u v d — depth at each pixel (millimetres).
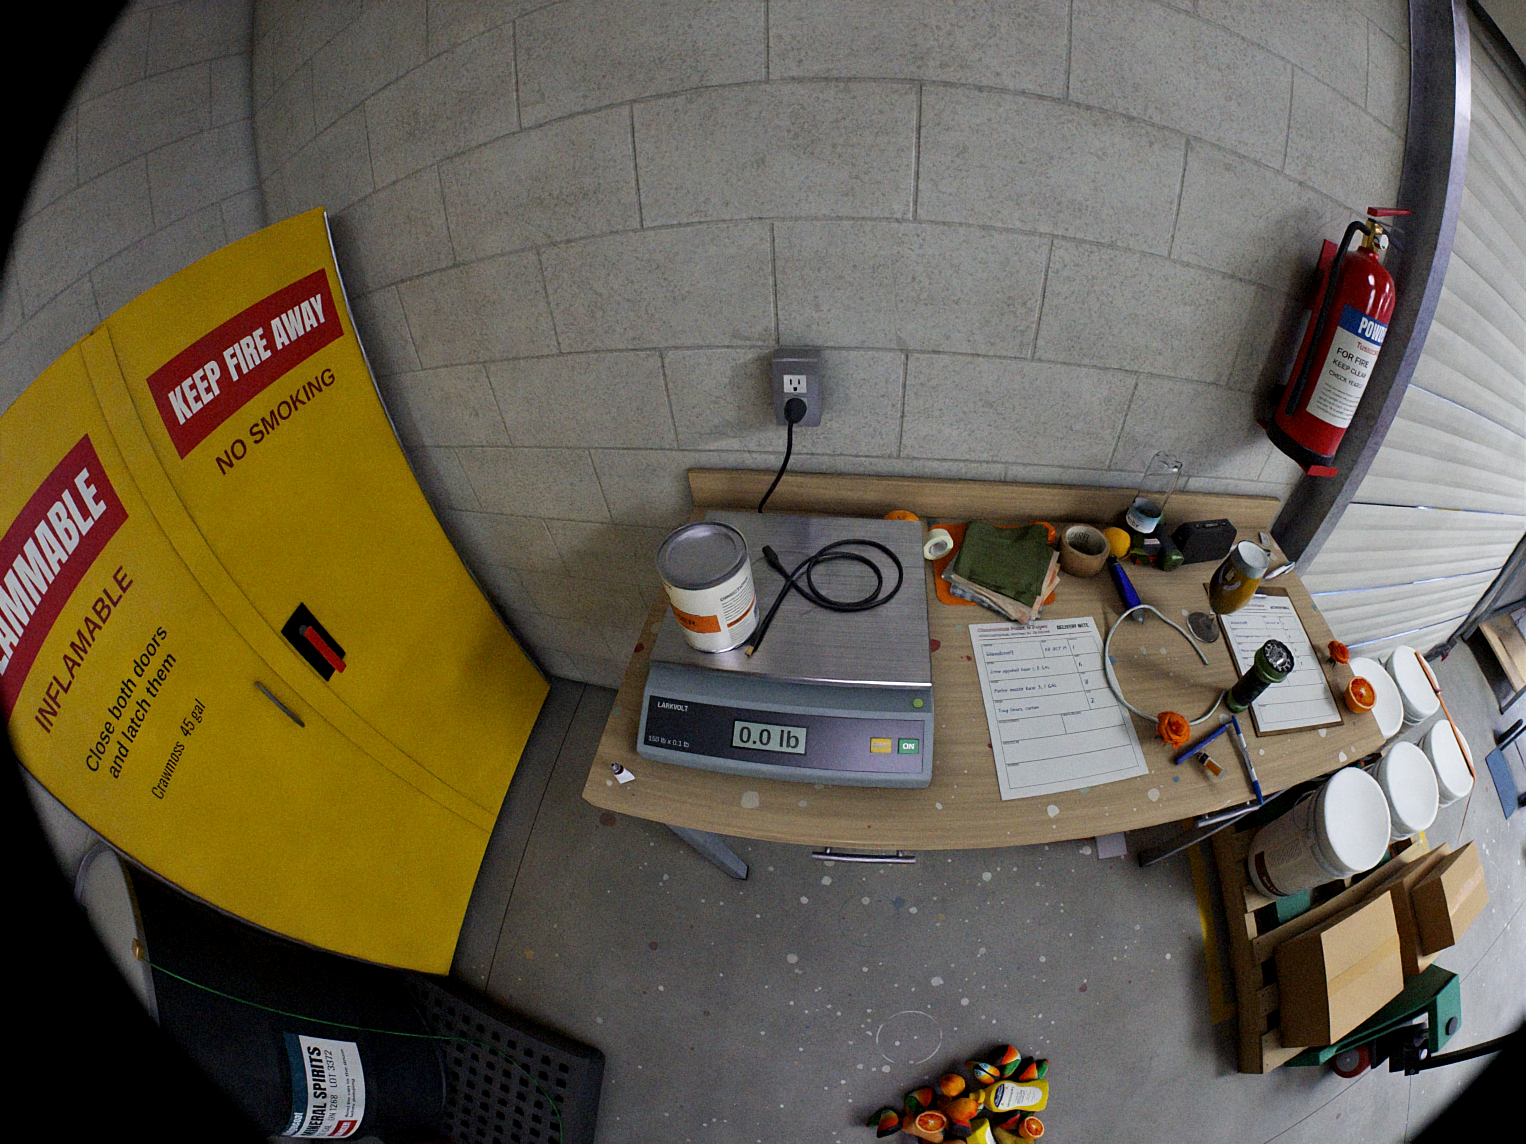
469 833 906
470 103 485
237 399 391
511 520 1057
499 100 491
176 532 268
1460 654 1189
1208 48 378
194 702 253
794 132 553
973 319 705
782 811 500
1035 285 660
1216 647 648
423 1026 395
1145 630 692
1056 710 596
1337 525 812
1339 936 431
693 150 569
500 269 676
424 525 918
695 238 652
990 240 627
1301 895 704
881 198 605
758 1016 750
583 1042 600
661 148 566
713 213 628
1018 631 708
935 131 539
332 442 632
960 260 651
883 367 767
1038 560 800
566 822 1138
